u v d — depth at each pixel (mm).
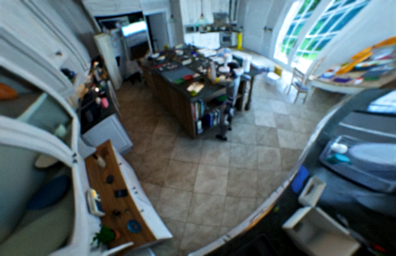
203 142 2438
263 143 2316
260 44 4567
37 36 1081
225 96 2285
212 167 2151
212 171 2112
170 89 2166
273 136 2382
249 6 3852
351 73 2340
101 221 927
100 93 2039
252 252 688
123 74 4199
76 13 2359
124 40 3004
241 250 709
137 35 3074
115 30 2634
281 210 849
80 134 1493
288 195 915
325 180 918
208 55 2548
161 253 1361
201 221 1672
